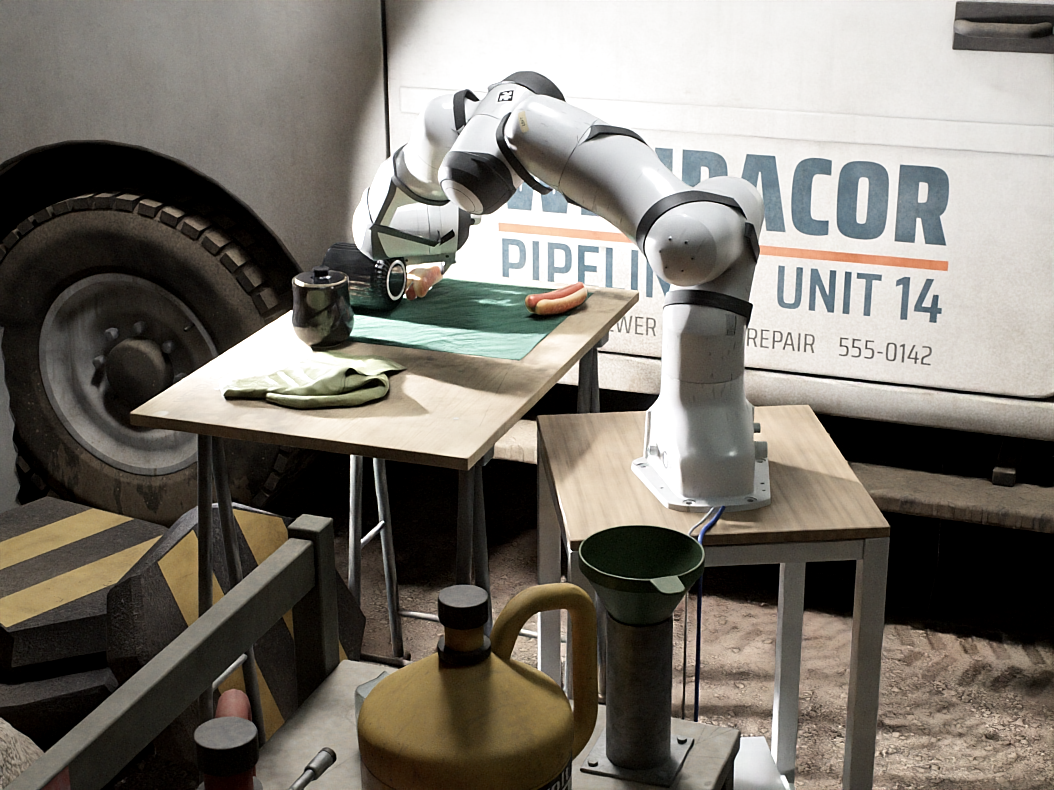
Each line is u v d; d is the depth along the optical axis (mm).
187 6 3527
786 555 2278
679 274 2242
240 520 3089
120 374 3906
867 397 3325
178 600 2932
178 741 2867
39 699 3005
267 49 3499
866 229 3208
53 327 3931
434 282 3094
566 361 2763
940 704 3367
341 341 2830
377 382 2618
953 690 3415
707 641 3598
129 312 3895
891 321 3250
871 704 2366
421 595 3794
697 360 2349
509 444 3521
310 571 1766
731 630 3641
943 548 3618
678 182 2285
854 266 3239
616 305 3025
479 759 1385
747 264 2362
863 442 3647
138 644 2858
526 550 3996
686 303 2358
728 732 1711
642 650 1600
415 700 1422
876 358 3283
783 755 2855
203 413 2565
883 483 3323
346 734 1712
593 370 3052
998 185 3104
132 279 3808
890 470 3380
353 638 3220
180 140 3636
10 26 3682
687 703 3372
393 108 3444
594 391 3071
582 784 1629
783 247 3272
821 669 3490
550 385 2699
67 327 3944
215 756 1127
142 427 3981
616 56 3258
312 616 1797
